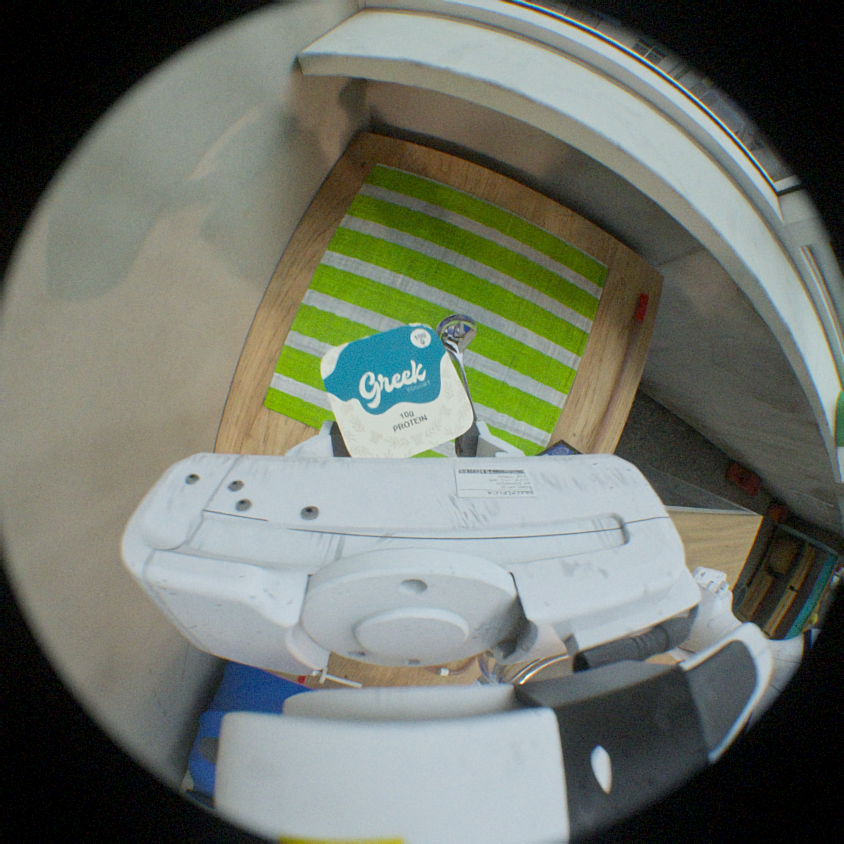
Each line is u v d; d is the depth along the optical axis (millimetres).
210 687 485
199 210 167
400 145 323
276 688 428
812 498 677
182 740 276
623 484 113
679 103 113
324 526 94
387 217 338
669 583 72
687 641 322
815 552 917
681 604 74
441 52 125
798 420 426
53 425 99
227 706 352
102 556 161
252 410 360
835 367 191
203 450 336
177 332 216
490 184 338
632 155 145
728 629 265
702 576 405
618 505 103
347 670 421
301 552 86
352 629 78
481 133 299
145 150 81
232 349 328
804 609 702
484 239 348
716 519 397
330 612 73
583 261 357
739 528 409
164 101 63
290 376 357
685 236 289
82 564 132
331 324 352
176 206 141
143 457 216
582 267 358
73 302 92
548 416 380
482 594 72
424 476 117
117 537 186
